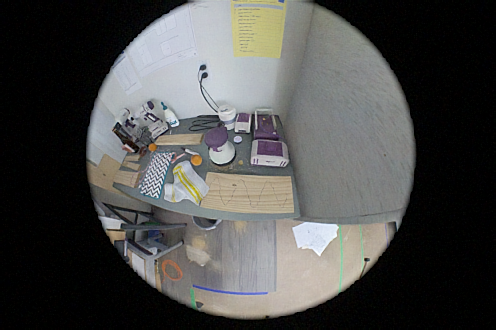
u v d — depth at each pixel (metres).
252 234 0.828
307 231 0.809
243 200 0.324
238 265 0.639
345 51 0.112
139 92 0.358
